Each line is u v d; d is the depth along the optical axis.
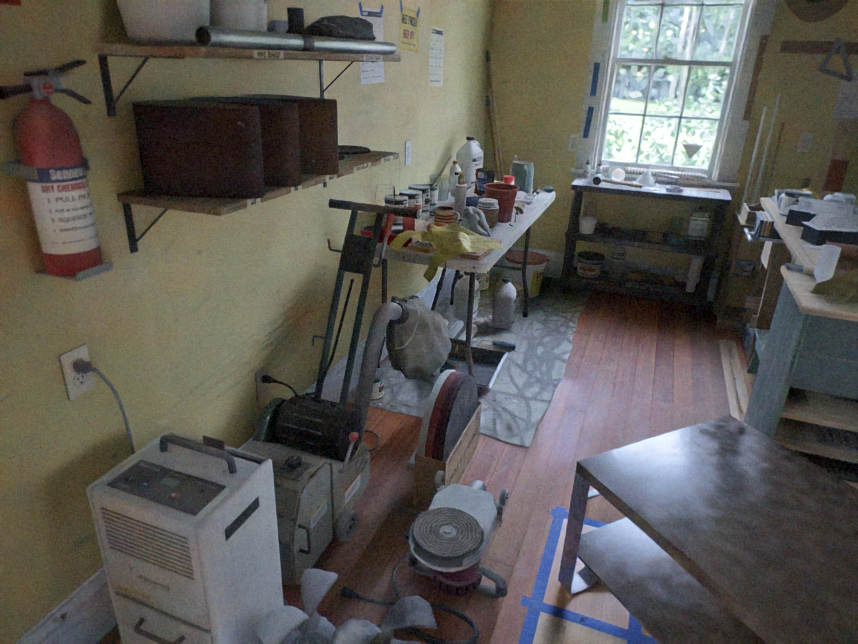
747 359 3.242
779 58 3.453
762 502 1.501
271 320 2.119
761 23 3.409
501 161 4.110
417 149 3.109
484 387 2.744
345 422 1.851
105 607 1.582
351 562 1.857
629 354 3.254
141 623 1.395
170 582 1.309
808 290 1.893
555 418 2.645
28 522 1.347
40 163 1.136
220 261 1.807
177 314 1.675
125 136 1.412
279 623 1.240
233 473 1.360
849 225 2.380
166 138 1.349
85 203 1.211
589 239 3.861
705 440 1.744
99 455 1.503
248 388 2.059
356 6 2.291
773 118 3.515
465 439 2.195
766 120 3.583
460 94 3.590
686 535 1.387
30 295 1.258
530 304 3.873
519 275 3.907
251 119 1.338
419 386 2.860
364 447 2.020
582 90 3.892
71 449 1.422
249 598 1.424
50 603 1.442
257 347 2.067
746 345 3.303
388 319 1.861
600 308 3.855
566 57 3.857
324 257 2.394
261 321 2.062
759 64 3.452
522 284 3.928
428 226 2.590
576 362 3.148
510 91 4.057
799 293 1.867
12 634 1.359
